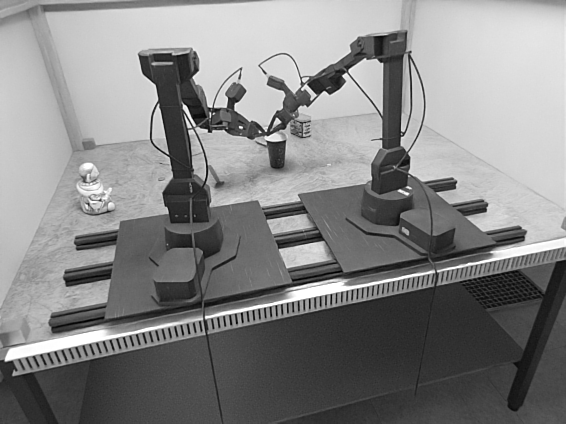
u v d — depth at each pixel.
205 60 1.677
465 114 1.537
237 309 0.897
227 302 0.912
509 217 1.164
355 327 1.529
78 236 1.100
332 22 1.727
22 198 1.129
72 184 1.433
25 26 1.381
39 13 1.440
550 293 1.227
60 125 1.574
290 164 1.514
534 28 1.195
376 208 1.053
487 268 1.021
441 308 1.598
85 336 0.848
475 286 2.012
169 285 0.842
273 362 1.410
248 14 1.635
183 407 1.281
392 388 1.311
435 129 1.734
